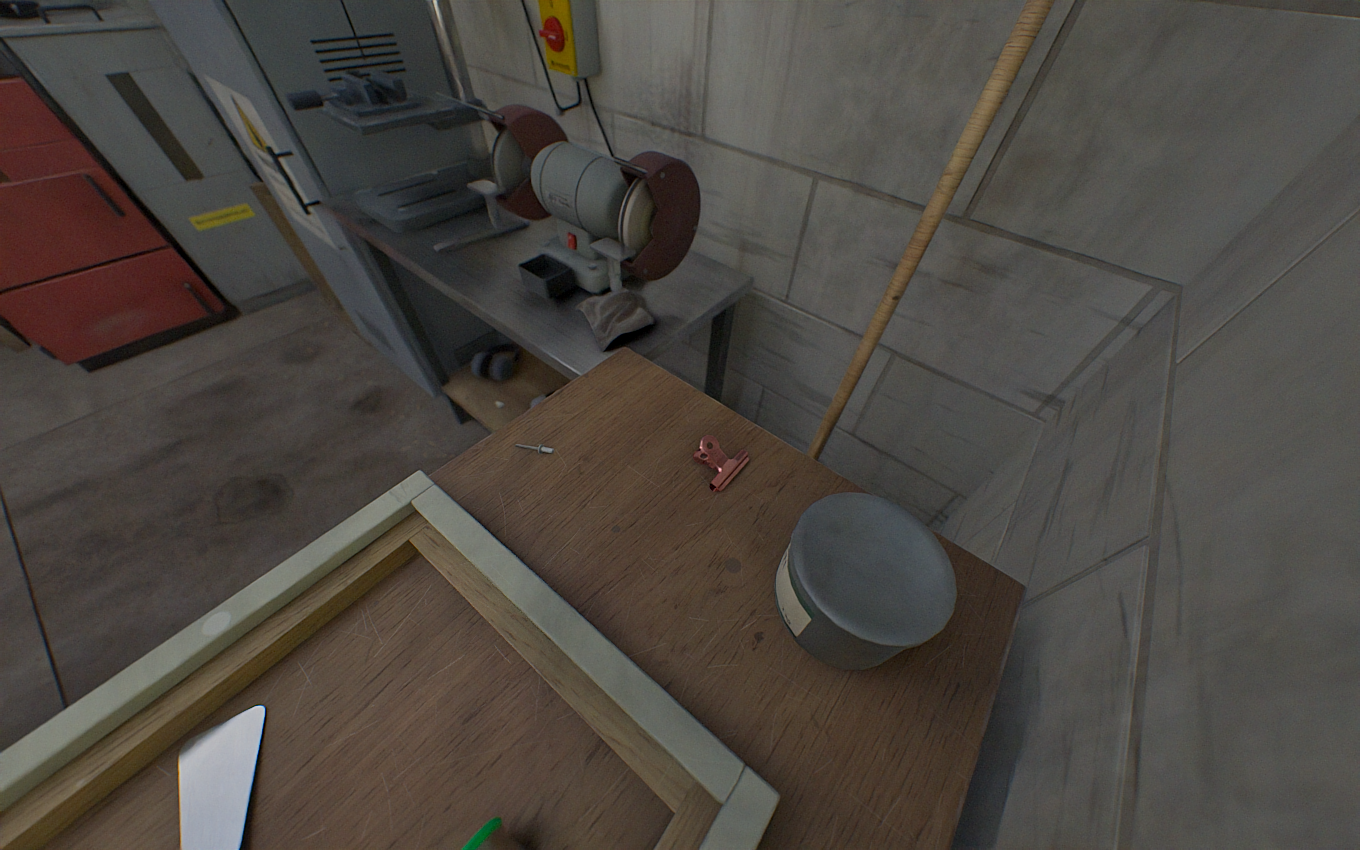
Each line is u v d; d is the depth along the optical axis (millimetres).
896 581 275
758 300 981
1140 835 201
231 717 271
